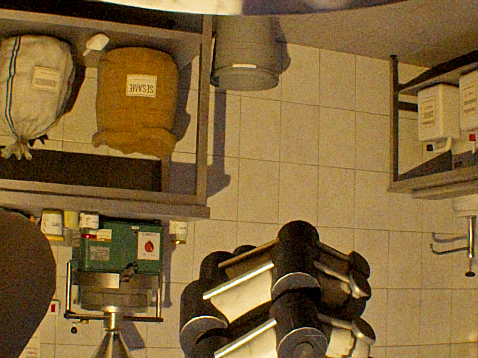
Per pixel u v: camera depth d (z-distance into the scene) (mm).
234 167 3534
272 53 3083
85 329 3221
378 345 3723
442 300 3884
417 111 3820
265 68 3030
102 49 3033
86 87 3319
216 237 3472
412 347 3793
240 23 3035
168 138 2943
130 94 2896
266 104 3620
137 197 2771
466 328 3926
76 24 2746
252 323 223
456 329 3902
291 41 3671
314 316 209
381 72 3869
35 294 86
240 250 268
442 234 3918
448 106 3510
